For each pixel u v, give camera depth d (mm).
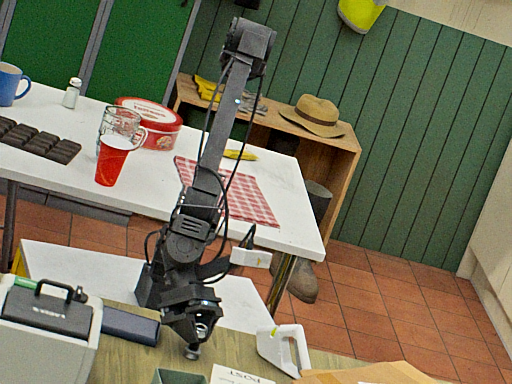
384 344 4928
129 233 4989
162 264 2544
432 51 5501
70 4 4678
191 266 2230
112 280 2636
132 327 2241
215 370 2235
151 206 3307
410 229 5777
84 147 3504
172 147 3724
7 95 3541
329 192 5063
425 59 5505
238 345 2356
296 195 3772
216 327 2388
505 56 5575
